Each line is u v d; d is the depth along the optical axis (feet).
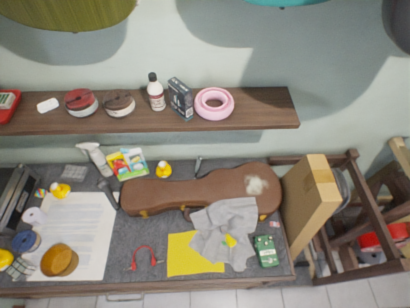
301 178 2.686
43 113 2.348
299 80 2.554
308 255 5.309
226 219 3.005
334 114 3.045
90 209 3.333
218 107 2.247
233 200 3.050
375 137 3.518
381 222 3.169
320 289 5.108
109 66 2.315
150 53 2.214
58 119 2.306
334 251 5.541
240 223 2.915
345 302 4.980
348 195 2.457
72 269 2.842
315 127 3.258
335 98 2.804
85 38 2.068
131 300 3.648
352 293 5.072
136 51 2.191
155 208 3.068
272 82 2.563
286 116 2.355
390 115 3.105
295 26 2.051
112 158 3.088
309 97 2.773
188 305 4.926
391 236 3.379
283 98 2.497
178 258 2.988
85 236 3.128
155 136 3.288
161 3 1.854
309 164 2.491
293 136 3.416
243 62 2.336
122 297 4.993
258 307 4.917
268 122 2.309
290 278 2.875
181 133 3.254
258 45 2.189
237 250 2.988
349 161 3.747
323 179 2.384
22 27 1.968
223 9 1.910
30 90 2.526
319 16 1.987
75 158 3.680
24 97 2.470
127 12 1.490
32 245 2.932
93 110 2.306
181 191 3.129
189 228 3.200
